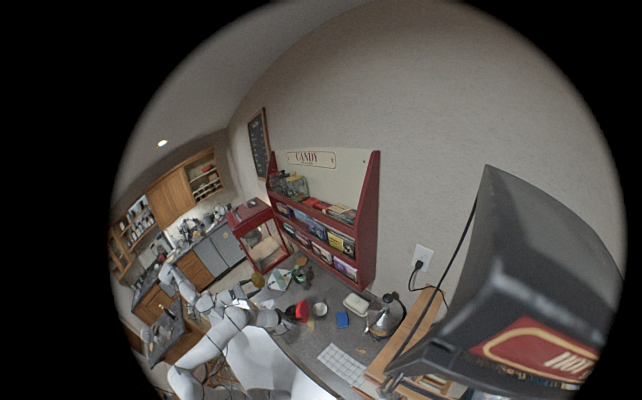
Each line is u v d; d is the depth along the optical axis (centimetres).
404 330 47.0
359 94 35.1
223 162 179.9
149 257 83.0
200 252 159.9
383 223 60.6
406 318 50.5
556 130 9.7
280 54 31.4
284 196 75.4
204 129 93.9
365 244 60.1
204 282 174.0
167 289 102.0
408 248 59.4
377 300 78.4
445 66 17.7
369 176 45.0
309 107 48.0
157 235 93.3
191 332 72.5
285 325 50.7
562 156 11.7
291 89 45.7
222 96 47.5
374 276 82.4
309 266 126.8
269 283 109.9
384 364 38.2
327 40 22.3
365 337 83.7
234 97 61.2
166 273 31.3
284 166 82.3
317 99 43.6
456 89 20.8
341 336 83.9
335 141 51.9
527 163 20.1
